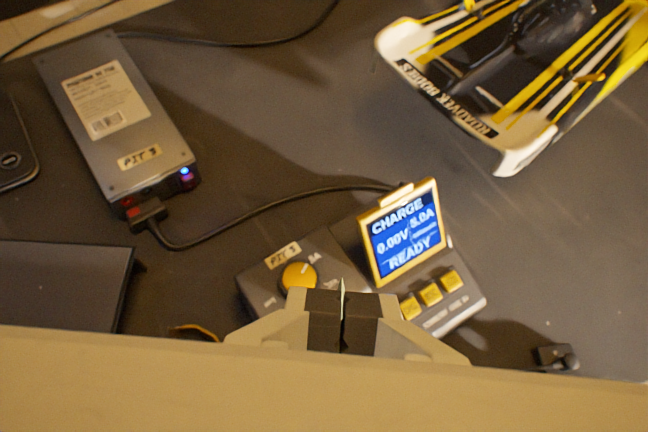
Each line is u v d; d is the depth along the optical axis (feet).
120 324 1.405
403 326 0.380
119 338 0.285
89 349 0.268
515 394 0.259
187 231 1.551
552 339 1.449
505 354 1.421
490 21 1.587
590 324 1.476
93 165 1.488
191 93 1.815
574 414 0.248
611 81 1.502
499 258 1.562
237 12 2.027
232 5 2.045
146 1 2.049
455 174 1.704
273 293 1.252
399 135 1.772
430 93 1.390
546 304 1.498
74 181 1.616
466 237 1.591
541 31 1.521
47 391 0.234
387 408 0.240
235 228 1.564
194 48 1.921
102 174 1.475
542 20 1.527
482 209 1.644
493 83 1.452
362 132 1.771
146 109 1.596
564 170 1.735
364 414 0.235
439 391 0.256
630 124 1.848
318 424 0.226
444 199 1.655
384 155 1.728
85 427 0.213
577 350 1.437
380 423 0.230
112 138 1.537
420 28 1.524
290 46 1.953
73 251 1.320
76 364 0.255
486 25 1.577
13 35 1.921
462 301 1.334
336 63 1.922
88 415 0.220
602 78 1.493
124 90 1.628
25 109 1.742
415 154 1.736
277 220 1.585
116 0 2.030
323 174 1.678
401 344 0.367
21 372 0.246
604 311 1.498
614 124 1.845
